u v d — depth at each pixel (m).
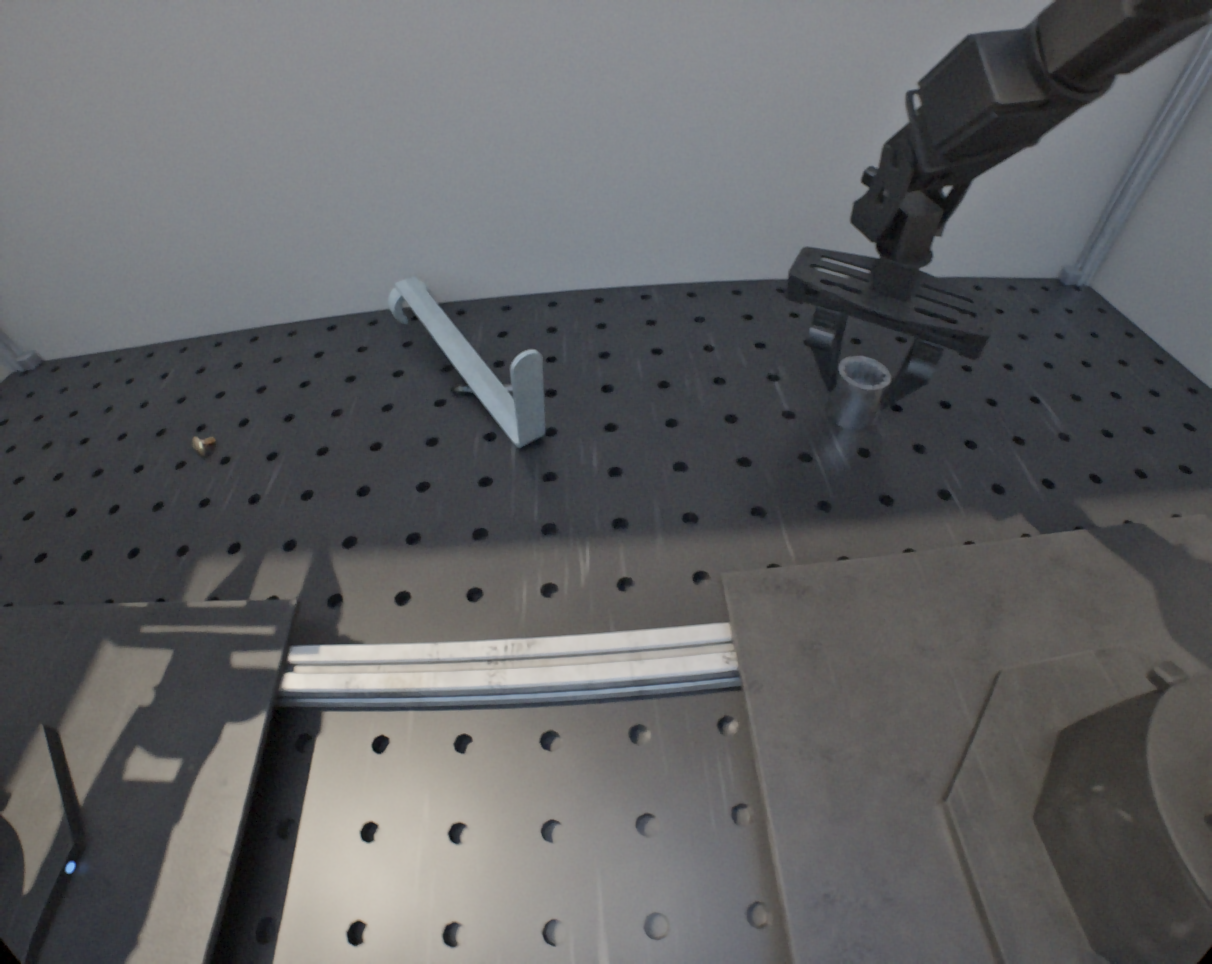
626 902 0.256
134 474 0.478
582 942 0.244
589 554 0.402
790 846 0.240
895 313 0.371
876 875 0.228
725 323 0.583
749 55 0.461
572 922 0.250
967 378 0.513
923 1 0.425
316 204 0.536
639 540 0.408
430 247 0.586
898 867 0.229
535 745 0.314
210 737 0.281
